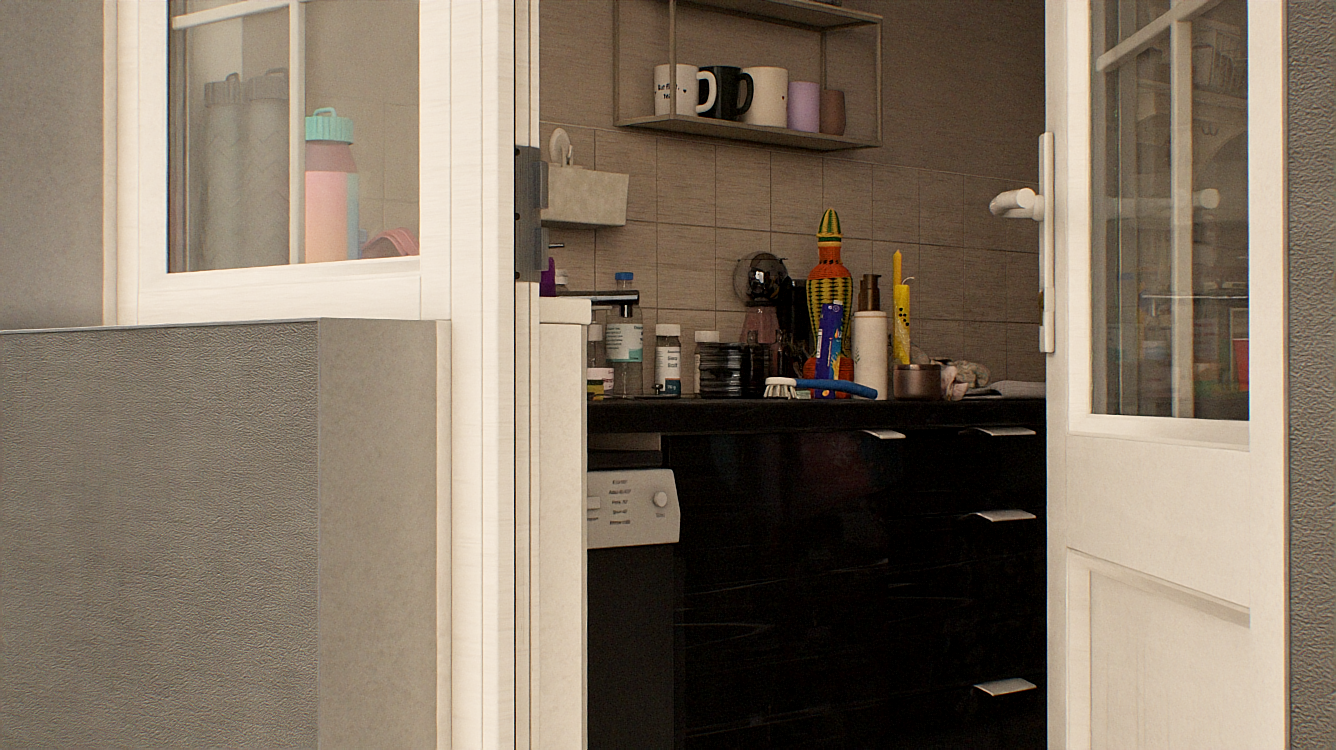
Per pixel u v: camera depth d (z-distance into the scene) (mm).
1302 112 1120
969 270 4421
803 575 3121
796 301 3907
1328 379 1109
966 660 3426
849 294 3551
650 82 3740
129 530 1938
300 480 1752
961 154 4416
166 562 1894
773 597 3072
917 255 4291
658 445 2928
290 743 1760
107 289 2213
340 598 1746
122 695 1945
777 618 3078
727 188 3874
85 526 1993
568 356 1936
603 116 3655
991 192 4480
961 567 3418
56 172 2171
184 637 1873
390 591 1784
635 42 3713
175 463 1885
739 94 3736
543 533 1912
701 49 3837
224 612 1829
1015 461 3531
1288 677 1123
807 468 3130
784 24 3991
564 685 1930
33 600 2061
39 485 2054
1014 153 4556
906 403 3277
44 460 2048
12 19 2136
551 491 1920
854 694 3206
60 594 2025
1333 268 1107
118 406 1953
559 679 1925
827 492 3163
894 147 4250
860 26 4013
